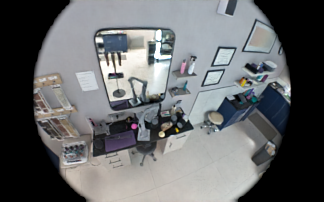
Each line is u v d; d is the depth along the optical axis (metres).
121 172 1.798
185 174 1.886
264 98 3.088
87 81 1.105
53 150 1.597
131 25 0.931
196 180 1.822
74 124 1.412
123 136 1.429
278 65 2.500
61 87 1.038
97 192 1.505
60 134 1.383
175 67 1.399
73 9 0.691
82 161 1.294
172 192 1.659
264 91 3.063
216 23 1.186
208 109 2.468
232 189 1.705
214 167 2.008
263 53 1.887
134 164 1.926
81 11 0.726
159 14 0.947
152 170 1.887
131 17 0.889
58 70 0.927
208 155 2.181
